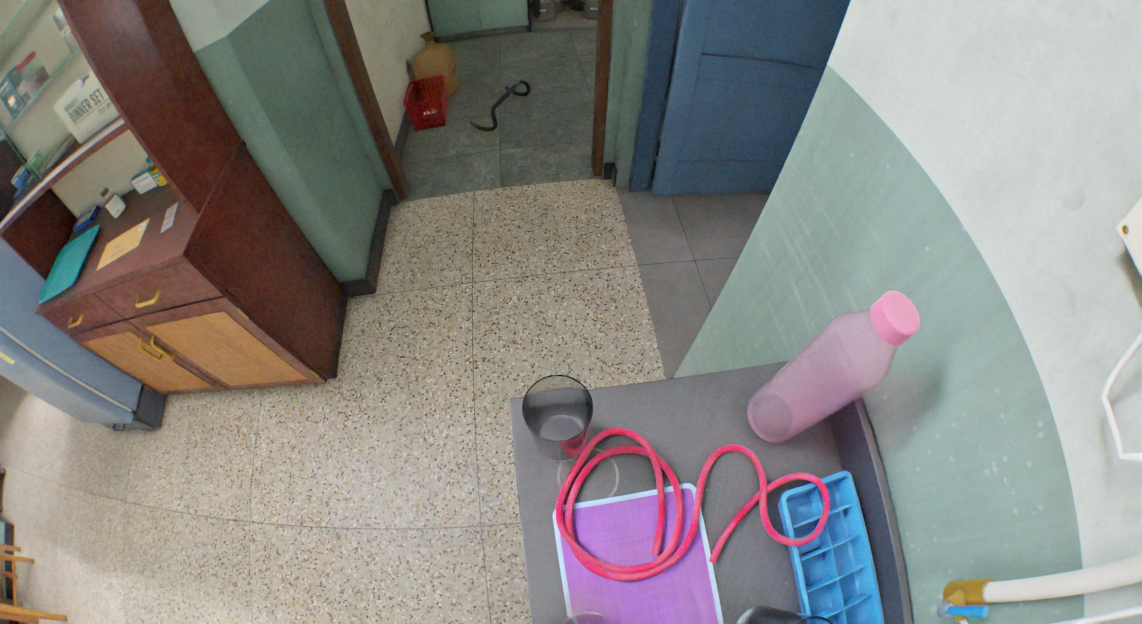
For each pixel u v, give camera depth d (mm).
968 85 215
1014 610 171
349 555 1120
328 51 1127
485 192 1878
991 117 203
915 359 355
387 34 1743
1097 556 99
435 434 1333
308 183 1095
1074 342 157
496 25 2730
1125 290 104
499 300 1586
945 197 284
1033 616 145
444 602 1068
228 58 655
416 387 1413
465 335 1513
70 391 776
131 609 844
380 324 1537
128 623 804
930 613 283
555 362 1461
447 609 1057
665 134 1540
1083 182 128
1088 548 112
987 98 200
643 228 1762
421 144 2089
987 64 185
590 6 2750
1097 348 134
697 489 456
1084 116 108
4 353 475
